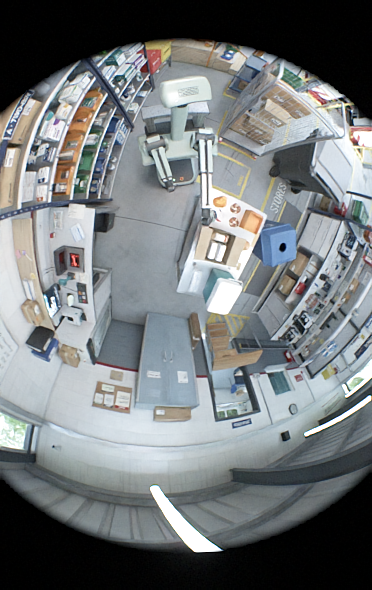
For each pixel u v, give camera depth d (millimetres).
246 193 1821
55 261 1159
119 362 2356
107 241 2140
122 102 534
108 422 1442
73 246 1288
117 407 1683
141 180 1653
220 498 538
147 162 797
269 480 523
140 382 1797
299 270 2227
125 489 613
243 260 1569
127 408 1727
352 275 1281
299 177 1119
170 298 2892
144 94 612
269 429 1723
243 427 1810
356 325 1238
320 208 1697
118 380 2064
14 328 806
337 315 1677
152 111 389
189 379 2056
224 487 736
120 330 2947
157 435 1507
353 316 1258
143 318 3155
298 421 1848
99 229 1830
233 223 1315
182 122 440
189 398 1789
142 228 2089
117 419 1534
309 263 2010
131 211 1914
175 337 2696
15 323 825
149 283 2666
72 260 1337
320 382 2906
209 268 1608
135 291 2743
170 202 1893
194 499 566
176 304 2988
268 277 2746
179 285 1710
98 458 909
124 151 1332
